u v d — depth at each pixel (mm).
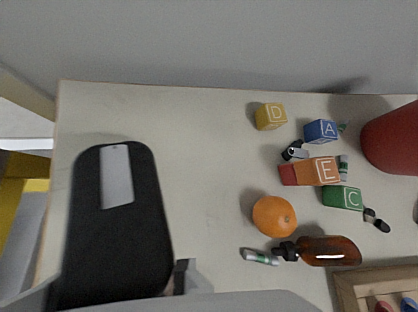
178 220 220
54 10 175
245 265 228
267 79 324
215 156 251
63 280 89
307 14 203
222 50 240
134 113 235
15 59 231
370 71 340
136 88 244
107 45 215
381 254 286
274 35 224
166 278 100
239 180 253
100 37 204
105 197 116
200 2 175
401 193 327
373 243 287
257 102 292
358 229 286
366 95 366
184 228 219
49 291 96
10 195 216
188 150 243
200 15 188
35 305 92
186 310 62
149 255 103
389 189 322
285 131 293
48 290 96
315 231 266
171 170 231
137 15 182
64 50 219
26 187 436
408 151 267
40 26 190
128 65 251
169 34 206
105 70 257
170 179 228
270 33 221
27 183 439
